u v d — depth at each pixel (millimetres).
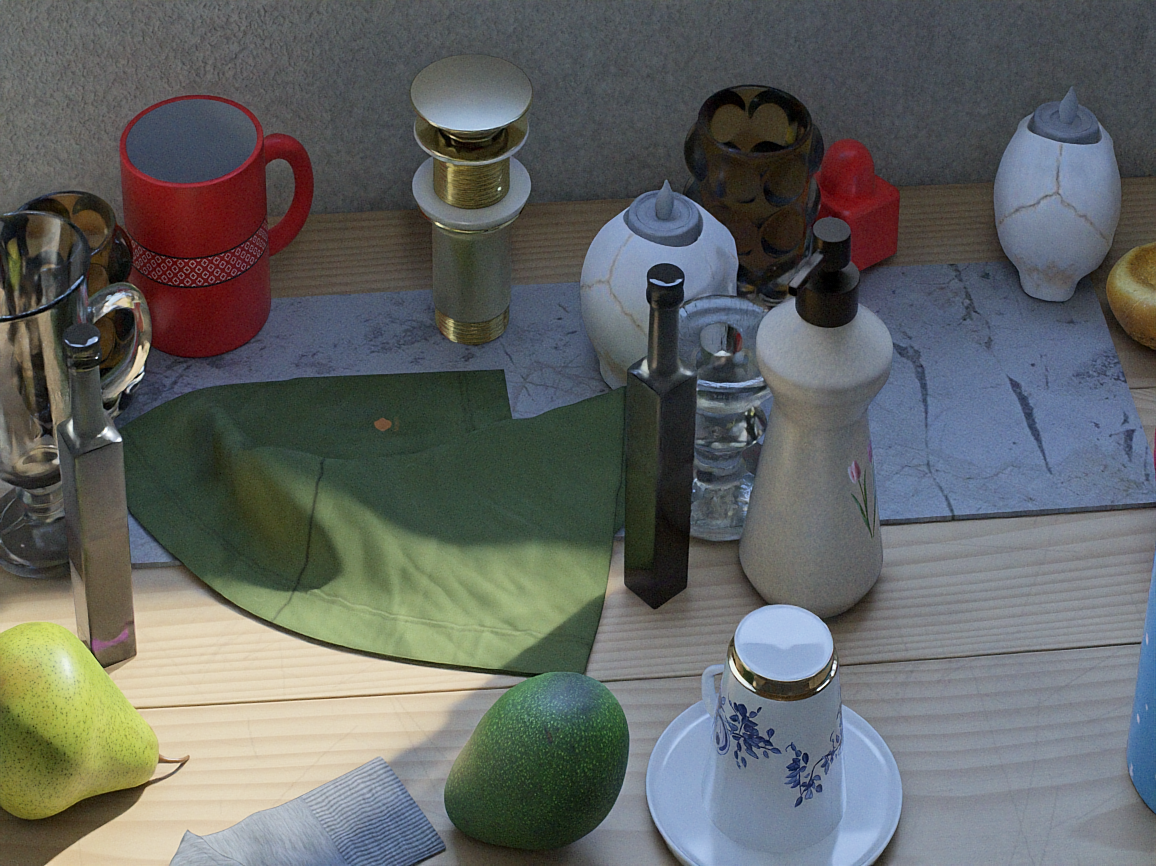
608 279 1571
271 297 1671
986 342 1650
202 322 1611
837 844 1366
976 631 1483
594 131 1731
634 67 1713
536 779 1314
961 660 1467
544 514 1527
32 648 1341
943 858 1369
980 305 1674
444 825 1379
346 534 1489
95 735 1346
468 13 1684
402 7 1677
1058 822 1387
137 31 1666
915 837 1379
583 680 1332
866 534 1470
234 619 1478
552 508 1532
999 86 1745
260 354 1628
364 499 1504
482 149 1576
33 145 1695
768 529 1468
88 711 1341
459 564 1496
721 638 1476
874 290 1682
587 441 1562
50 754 1329
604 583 1498
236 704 1435
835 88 1734
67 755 1333
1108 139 1671
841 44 1720
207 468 1545
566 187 1748
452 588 1488
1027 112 1756
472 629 1473
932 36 1723
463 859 1364
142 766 1376
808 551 1461
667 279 1407
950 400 1612
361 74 1696
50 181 1708
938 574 1513
